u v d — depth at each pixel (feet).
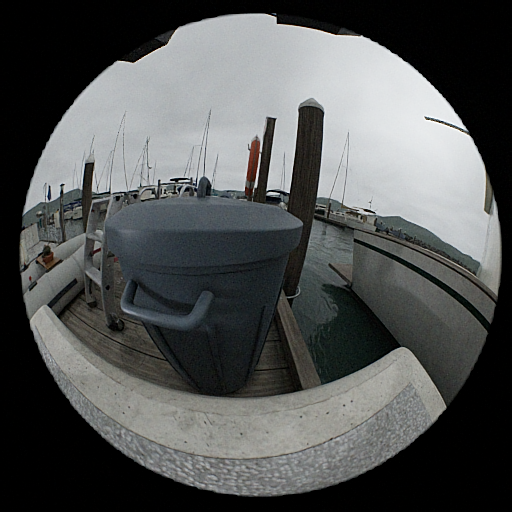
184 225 0.420
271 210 0.733
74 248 2.342
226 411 0.194
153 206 0.483
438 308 1.350
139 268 0.454
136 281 0.520
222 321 0.681
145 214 0.436
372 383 0.230
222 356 0.831
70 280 1.287
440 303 1.309
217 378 0.997
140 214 0.435
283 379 1.687
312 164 3.176
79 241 2.604
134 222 0.394
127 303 0.385
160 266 0.456
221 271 0.538
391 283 3.344
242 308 0.716
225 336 0.745
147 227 0.380
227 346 0.800
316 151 3.042
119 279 3.056
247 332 0.853
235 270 0.570
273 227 0.577
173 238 0.401
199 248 0.442
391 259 3.266
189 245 0.427
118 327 1.612
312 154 3.068
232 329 0.749
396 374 0.221
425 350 1.434
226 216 0.517
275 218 0.663
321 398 0.232
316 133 2.823
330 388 0.264
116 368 0.179
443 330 0.997
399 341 2.774
